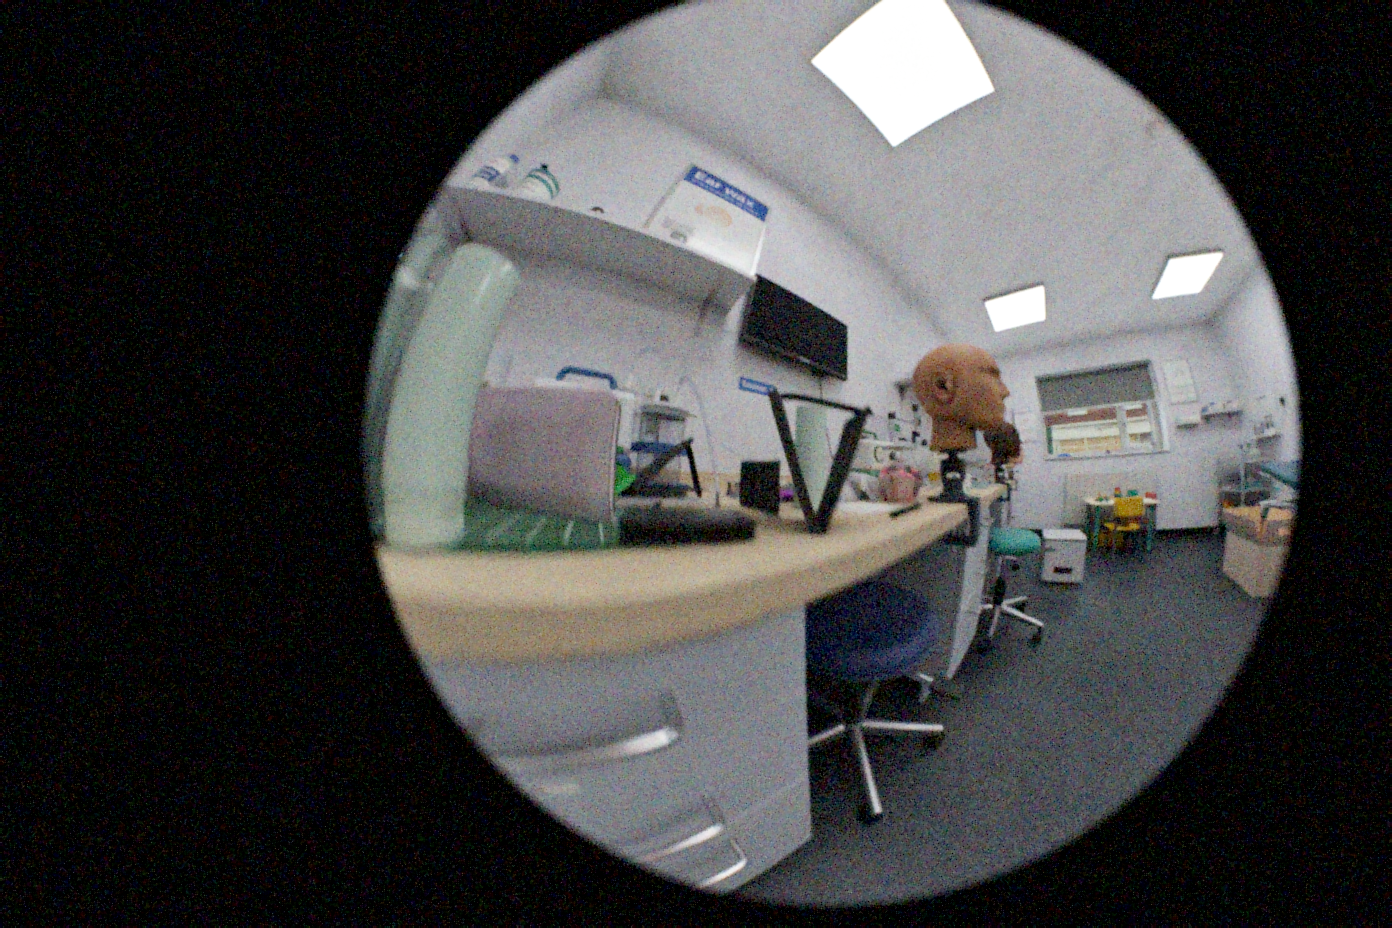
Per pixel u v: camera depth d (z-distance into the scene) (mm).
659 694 88
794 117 557
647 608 75
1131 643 402
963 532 572
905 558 681
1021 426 2586
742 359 783
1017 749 254
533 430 128
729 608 101
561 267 344
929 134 596
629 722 67
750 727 122
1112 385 1804
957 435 438
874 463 873
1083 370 2067
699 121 492
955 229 1174
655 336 572
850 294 1278
